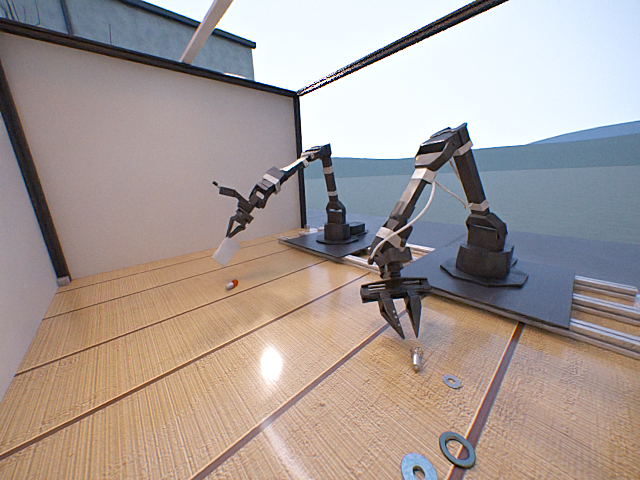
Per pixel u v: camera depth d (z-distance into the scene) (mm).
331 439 307
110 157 904
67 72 800
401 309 592
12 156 708
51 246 816
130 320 599
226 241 780
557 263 2972
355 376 402
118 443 314
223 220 1232
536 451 284
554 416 323
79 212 870
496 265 633
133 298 715
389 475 268
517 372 395
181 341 511
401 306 606
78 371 441
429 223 5598
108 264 948
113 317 616
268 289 733
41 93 769
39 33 730
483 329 505
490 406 340
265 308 626
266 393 378
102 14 6234
